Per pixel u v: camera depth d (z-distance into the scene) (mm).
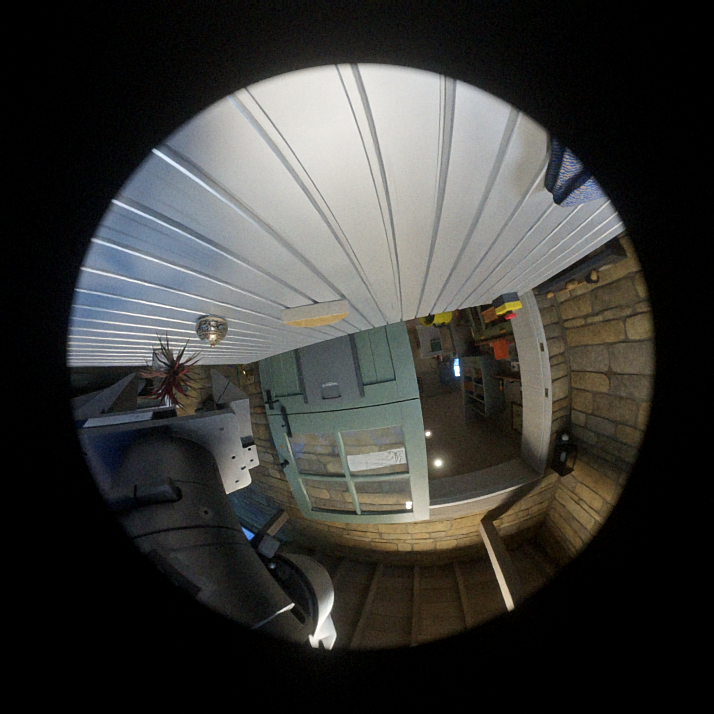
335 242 142
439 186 84
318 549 1066
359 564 891
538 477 570
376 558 883
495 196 75
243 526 1396
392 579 647
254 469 1254
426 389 5082
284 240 131
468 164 53
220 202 57
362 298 306
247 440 99
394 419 765
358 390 789
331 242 141
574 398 509
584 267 247
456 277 254
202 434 56
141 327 125
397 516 724
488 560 528
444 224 125
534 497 555
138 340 148
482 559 573
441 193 88
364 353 814
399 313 454
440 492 901
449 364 4729
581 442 392
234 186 52
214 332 207
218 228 77
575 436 456
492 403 1698
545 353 632
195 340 271
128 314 85
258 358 716
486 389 1733
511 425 1445
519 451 1211
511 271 221
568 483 389
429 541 771
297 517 1126
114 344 104
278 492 1181
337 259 173
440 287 297
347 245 163
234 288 166
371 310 387
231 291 168
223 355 482
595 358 347
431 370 4972
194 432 52
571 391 543
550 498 492
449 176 68
